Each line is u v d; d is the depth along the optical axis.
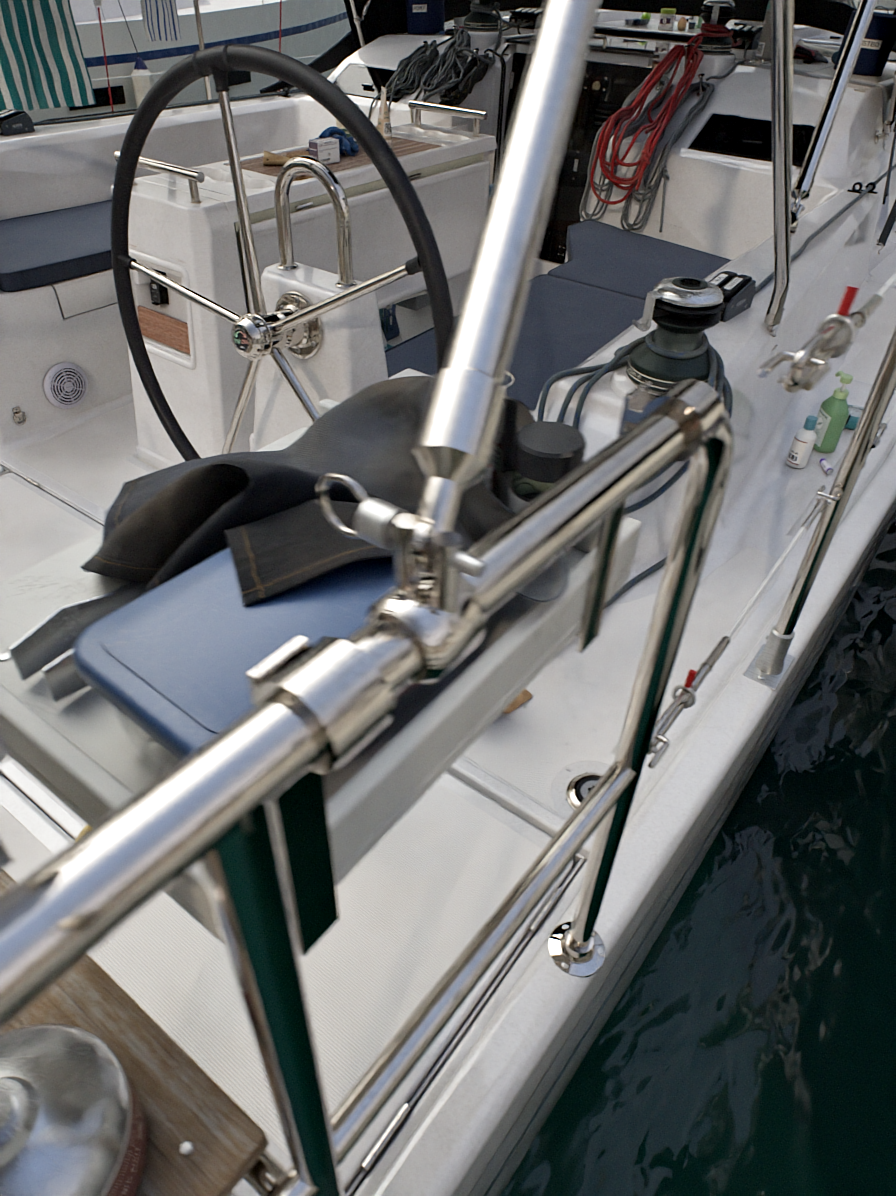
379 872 0.979
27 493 2.405
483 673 0.411
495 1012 0.860
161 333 2.246
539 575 0.481
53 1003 0.488
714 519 0.502
